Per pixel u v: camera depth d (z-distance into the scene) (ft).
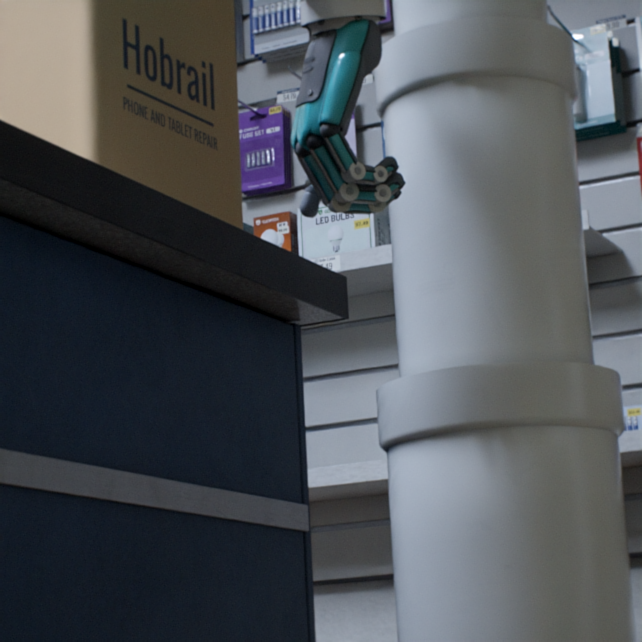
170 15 4.767
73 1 4.486
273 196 9.377
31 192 3.688
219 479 4.465
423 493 3.091
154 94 4.640
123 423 4.098
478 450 3.045
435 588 3.043
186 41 4.816
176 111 4.719
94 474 3.935
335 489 8.465
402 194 3.268
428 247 3.195
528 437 3.042
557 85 3.283
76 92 4.430
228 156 4.912
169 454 4.263
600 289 8.434
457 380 3.069
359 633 8.747
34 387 3.798
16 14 4.580
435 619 3.035
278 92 9.436
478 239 3.154
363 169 2.912
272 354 4.828
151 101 4.622
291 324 4.987
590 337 3.230
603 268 8.446
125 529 4.041
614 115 8.345
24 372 3.773
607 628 3.021
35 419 3.785
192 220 4.259
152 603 4.099
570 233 3.223
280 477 4.767
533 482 3.025
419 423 3.098
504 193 3.170
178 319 4.395
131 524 4.067
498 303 3.125
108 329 4.097
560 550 3.008
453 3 3.290
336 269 8.499
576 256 3.226
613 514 3.101
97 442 3.988
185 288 4.449
